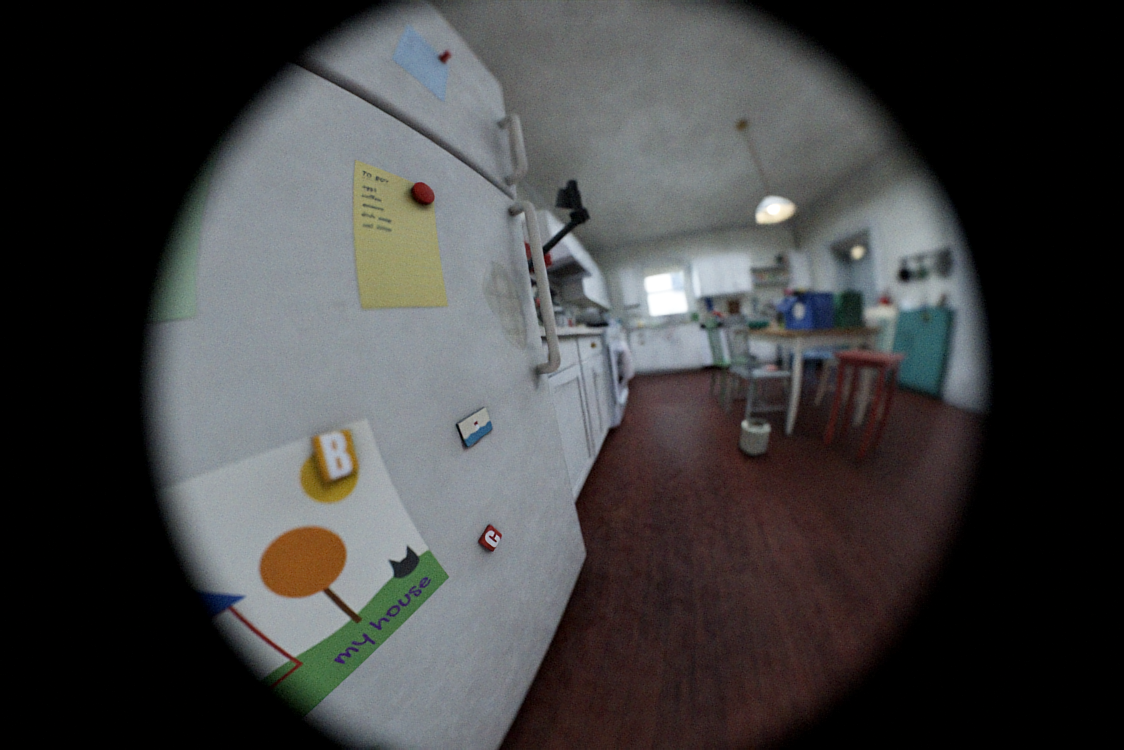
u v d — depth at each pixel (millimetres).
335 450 94
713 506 724
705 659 220
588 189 1877
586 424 1084
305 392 83
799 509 501
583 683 234
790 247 2240
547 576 343
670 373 3434
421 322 178
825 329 722
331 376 101
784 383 1656
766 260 2550
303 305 78
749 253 2660
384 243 131
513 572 256
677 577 483
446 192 186
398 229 141
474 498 222
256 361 52
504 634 199
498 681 149
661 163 1416
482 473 241
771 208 937
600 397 1391
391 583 105
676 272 3387
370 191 104
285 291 65
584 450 1050
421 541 146
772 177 1224
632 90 650
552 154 1286
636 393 2669
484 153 238
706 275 2931
